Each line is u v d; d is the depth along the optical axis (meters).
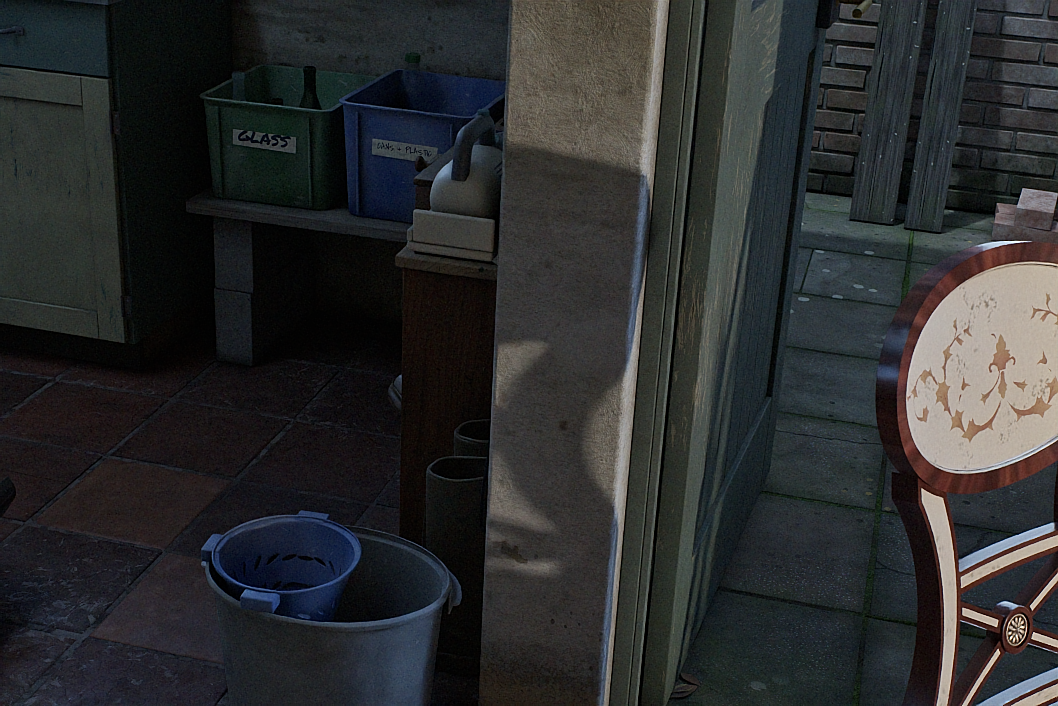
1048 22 4.680
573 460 2.092
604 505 2.106
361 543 2.380
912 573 2.851
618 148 1.905
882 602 2.752
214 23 3.567
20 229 3.371
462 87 3.530
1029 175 4.875
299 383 3.489
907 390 1.425
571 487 2.109
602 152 1.912
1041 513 3.092
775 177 2.605
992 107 4.821
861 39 4.847
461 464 2.419
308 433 3.260
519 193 1.963
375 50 3.593
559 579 2.172
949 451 1.491
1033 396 1.569
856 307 4.116
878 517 3.046
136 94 3.260
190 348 3.642
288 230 3.642
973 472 1.516
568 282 1.992
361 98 3.365
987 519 3.057
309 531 2.352
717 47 1.980
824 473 3.207
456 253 2.022
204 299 3.785
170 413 3.313
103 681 2.419
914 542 1.494
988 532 3.008
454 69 3.558
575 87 1.889
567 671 2.229
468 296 2.509
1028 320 1.552
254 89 3.603
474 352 2.546
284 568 2.358
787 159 2.703
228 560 2.282
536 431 2.090
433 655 2.265
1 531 2.826
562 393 2.057
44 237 3.362
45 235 3.359
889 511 3.068
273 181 3.381
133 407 3.332
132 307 3.387
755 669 2.541
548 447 2.095
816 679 2.523
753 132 2.315
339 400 3.418
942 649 1.502
